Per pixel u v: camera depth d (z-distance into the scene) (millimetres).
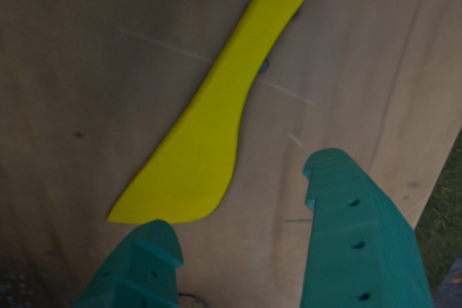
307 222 210
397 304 62
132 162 160
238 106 151
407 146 191
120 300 83
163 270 95
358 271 67
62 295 203
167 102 147
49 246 179
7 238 170
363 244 72
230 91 145
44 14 117
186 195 176
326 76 156
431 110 180
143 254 92
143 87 141
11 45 121
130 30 127
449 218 1639
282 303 256
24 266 183
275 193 191
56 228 173
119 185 166
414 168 202
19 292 194
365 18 143
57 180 157
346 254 70
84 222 175
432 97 175
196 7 127
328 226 75
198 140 156
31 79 129
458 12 150
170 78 141
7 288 190
